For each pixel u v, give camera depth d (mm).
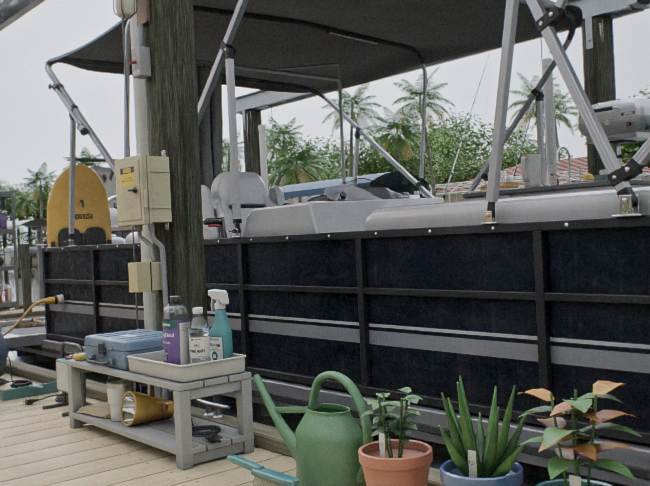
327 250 3310
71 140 5176
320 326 3364
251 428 2389
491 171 2604
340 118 5916
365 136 6742
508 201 2641
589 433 2380
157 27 3221
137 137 3627
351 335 3216
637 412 2287
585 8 5565
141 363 2429
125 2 3160
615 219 2288
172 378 2288
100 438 2656
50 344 5538
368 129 49083
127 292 4729
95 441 2618
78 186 5902
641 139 4893
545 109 5800
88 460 2387
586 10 5559
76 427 2820
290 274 3509
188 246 3242
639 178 4819
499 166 2600
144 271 3151
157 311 3277
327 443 1943
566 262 2445
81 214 5926
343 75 6676
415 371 2952
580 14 5043
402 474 1729
